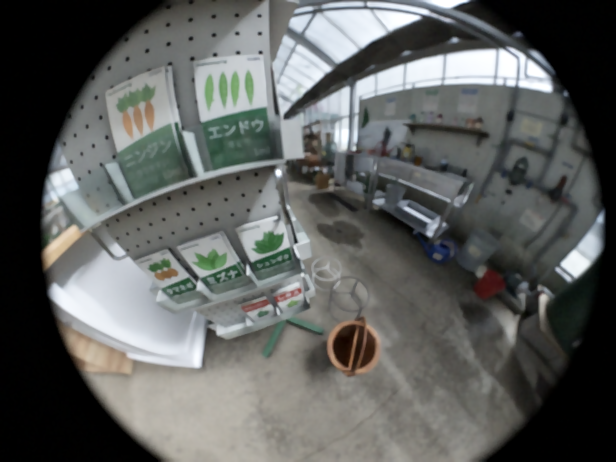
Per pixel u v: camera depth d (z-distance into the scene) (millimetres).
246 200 172
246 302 287
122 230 91
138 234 108
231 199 161
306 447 226
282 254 239
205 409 282
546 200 367
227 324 316
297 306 385
